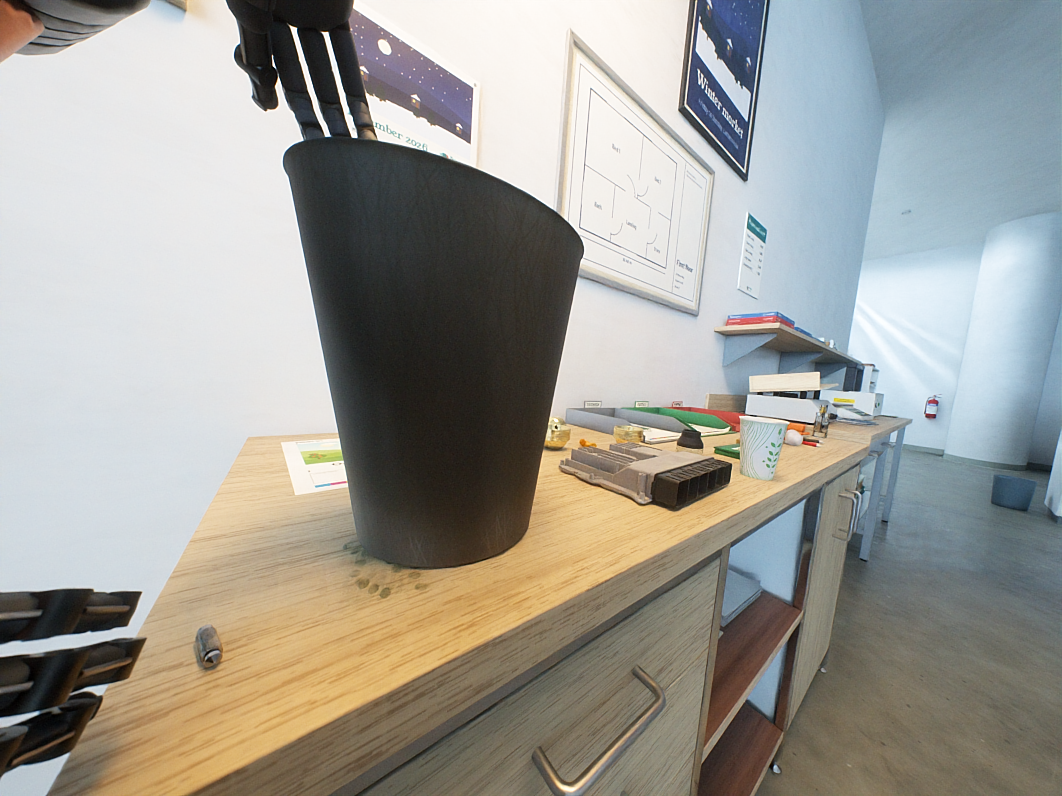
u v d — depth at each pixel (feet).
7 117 1.416
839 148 8.832
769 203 6.441
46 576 1.623
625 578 0.918
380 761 0.534
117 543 1.753
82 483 1.658
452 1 2.455
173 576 0.749
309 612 0.675
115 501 1.732
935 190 15.611
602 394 4.043
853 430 4.494
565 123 3.154
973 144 12.688
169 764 0.413
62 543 1.641
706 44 4.462
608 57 3.458
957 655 4.375
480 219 0.725
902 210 17.464
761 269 6.518
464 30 2.533
